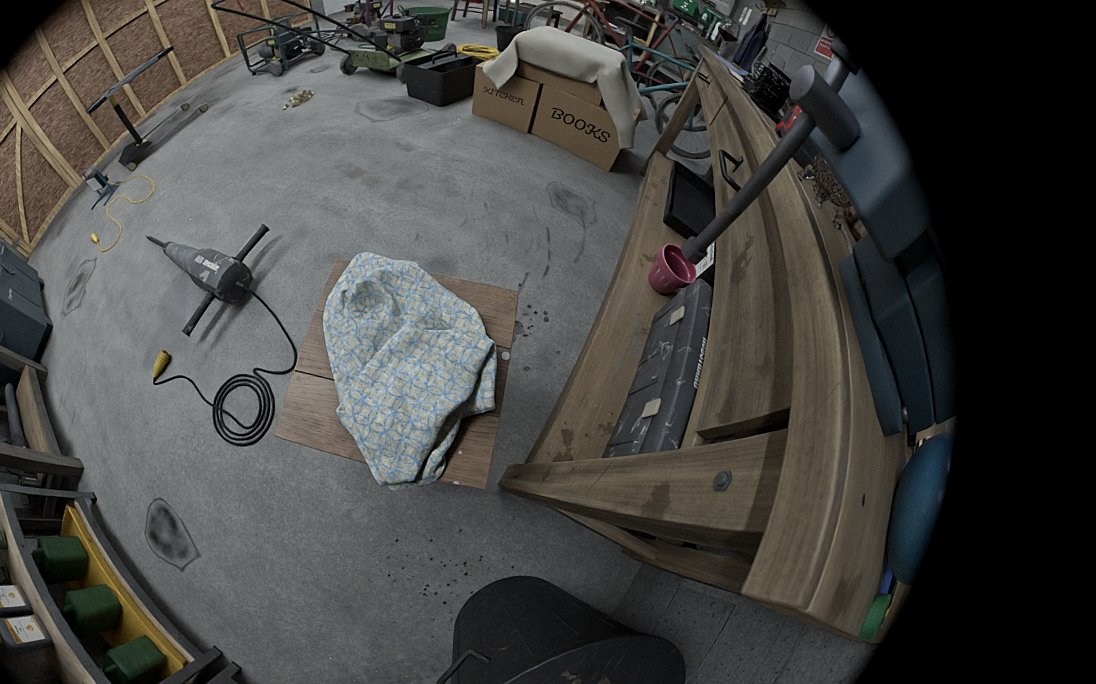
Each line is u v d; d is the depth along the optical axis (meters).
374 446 0.435
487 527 0.850
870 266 0.054
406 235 1.136
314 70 1.711
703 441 0.228
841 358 0.068
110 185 1.444
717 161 0.361
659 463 0.252
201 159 1.381
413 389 0.449
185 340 1.019
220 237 1.162
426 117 1.398
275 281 1.083
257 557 0.808
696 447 0.209
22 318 0.760
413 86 1.387
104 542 0.672
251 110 1.538
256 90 1.662
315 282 1.078
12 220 0.911
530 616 0.500
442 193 1.204
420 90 1.389
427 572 0.811
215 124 1.523
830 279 0.084
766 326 0.175
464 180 1.231
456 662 0.411
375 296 0.523
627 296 0.844
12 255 0.784
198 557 0.791
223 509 0.848
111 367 0.987
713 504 0.155
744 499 0.129
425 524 0.854
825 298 0.085
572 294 1.067
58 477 0.696
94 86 0.955
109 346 1.017
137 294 1.093
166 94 1.878
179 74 1.791
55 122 0.800
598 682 0.287
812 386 0.087
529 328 1.026
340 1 2.486
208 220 1.201
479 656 0.408
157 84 1.668
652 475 0.252
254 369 0.976
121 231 1.243
